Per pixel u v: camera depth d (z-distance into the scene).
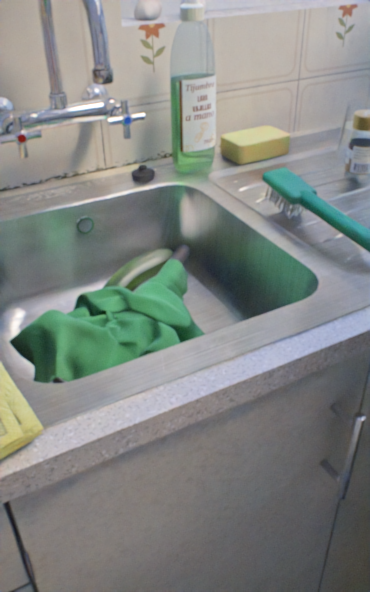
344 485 0.631
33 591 0.520
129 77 0.873
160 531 0.571
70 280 0.877
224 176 0.914
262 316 0.576
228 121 1.001
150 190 0.872
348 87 1.095
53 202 0.823
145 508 0.538
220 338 0.546
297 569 0.795
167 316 0.725
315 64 1.030
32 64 0.795
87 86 0.847
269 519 0.675
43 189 0.865
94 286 0.895
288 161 0.966
